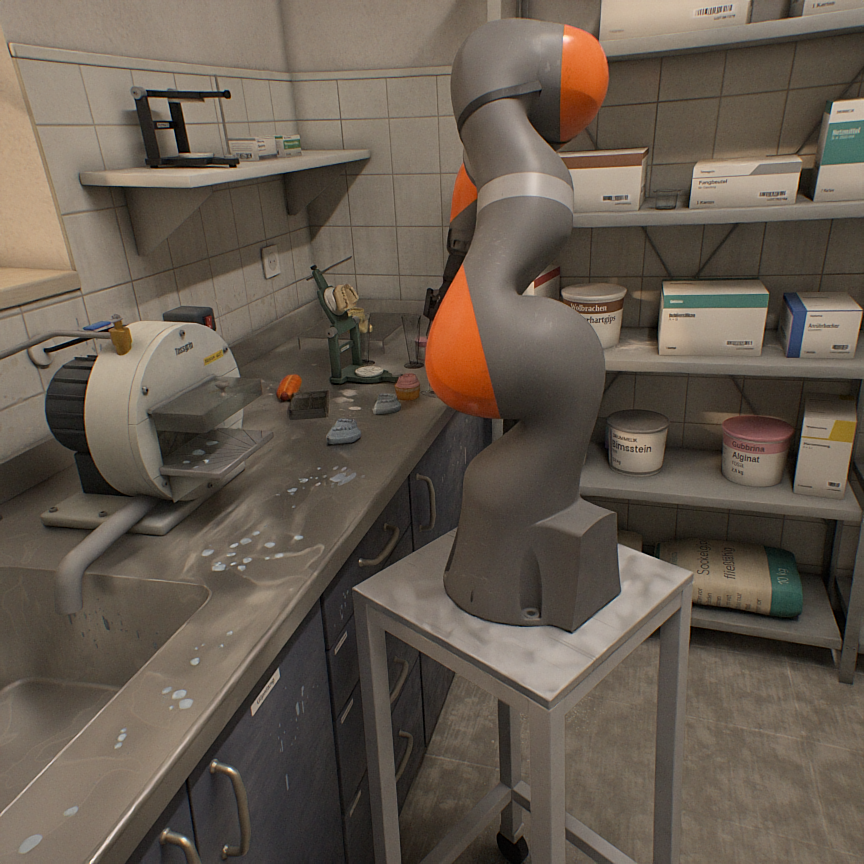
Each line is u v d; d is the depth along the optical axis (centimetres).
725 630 227.6
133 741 87.2
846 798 189.8
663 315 203.8
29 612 124.7
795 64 201.7
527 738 205.6
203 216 195.3
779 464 216.2
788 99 204.6
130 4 170.8
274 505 136.0
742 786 192.0
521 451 106.5
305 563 117.9
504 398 101.3
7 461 142.1
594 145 218.6
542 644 106.4
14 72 144.1
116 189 166.3
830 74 200.8
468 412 106.0
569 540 105.4
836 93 201.9
